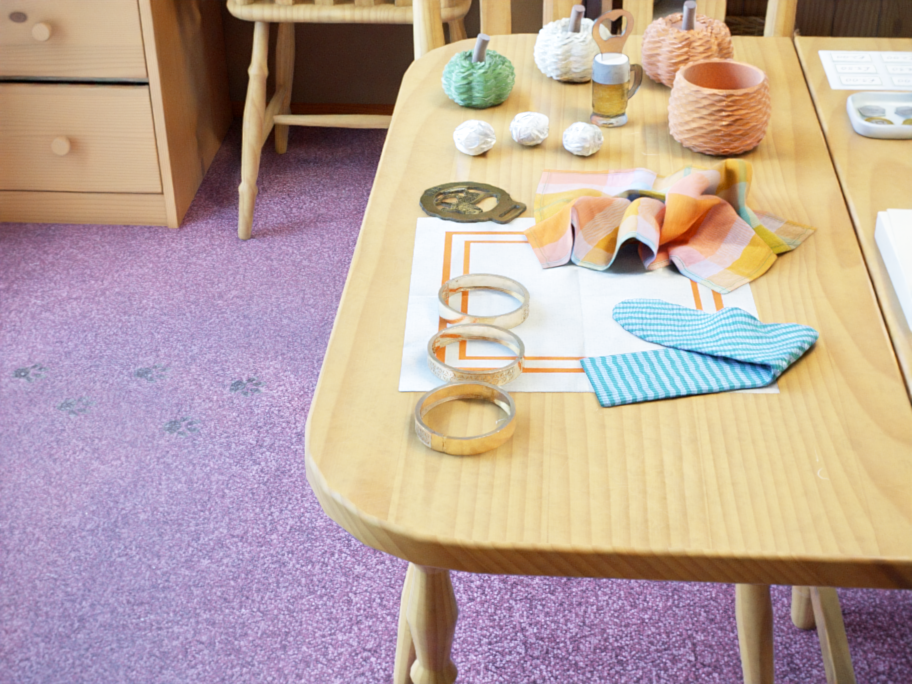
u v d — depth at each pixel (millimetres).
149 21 2615
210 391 2351
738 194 1161
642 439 948
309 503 2104
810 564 850
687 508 887
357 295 1110
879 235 1160
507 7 1647
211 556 2008
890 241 1124
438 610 1228
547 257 1151
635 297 1100
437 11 1627
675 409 976
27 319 2547
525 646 1853
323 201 2920
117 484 2147
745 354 1010
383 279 1130
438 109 1408
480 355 1034
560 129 1364
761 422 962
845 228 1190
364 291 1115
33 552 2019
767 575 857
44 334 2505
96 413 2302
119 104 2706
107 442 2236
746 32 3075
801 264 1140
